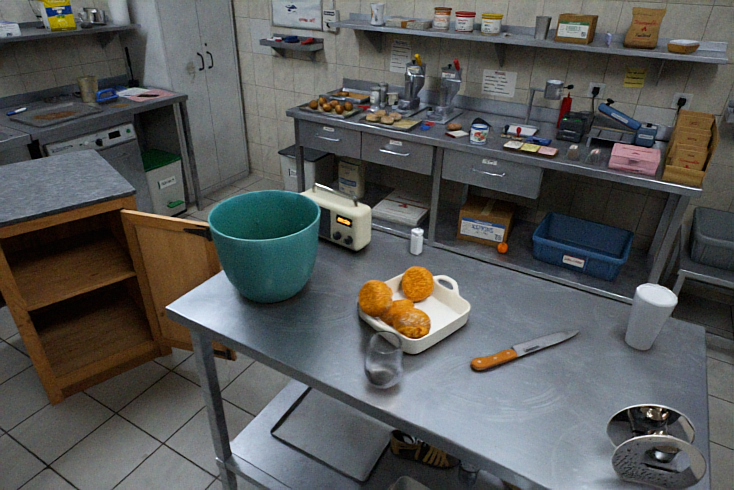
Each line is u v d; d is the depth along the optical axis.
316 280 1.466
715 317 2.805
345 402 1.106
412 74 3.039
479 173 2.639
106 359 2.247
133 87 3.516
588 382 1.131
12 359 2.397
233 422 2.102
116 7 3.152
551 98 2.683
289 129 4.054
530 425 1.023
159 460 1.936
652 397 1.096
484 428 1.014
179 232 1.958
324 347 1.214
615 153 2.307
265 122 4.154
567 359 1.196
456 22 2.829
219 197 4.053
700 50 2.434
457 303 1.325
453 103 3.076
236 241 1.198
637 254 2.929
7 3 2.884
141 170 3.246
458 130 2.798
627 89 2.707
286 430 1.782
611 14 2.596
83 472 1.885
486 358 1.170
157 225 1.967
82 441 2.004
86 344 2.330
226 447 1.657
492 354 1.205
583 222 2.961
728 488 1.885
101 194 1.955
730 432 2.112
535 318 1.331
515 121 2.982
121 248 2.376
